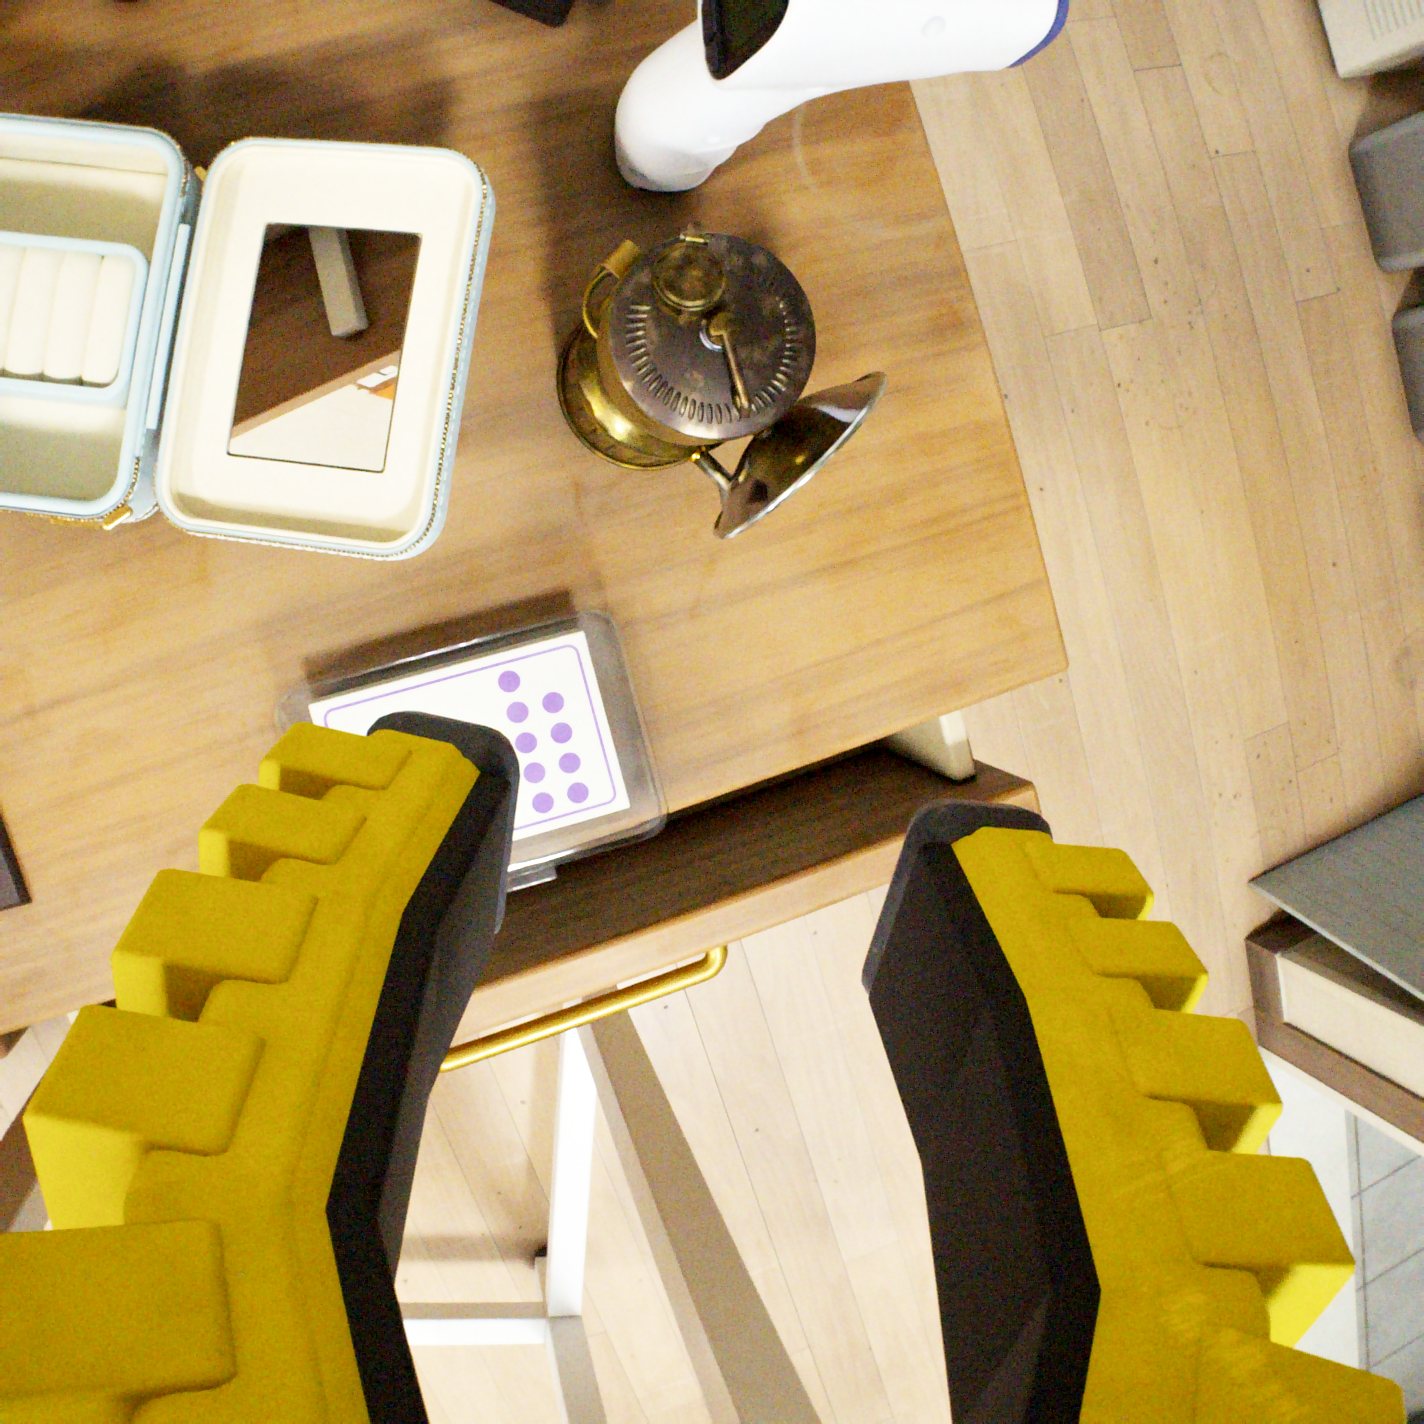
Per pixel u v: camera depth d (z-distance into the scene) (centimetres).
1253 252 129.8
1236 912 141.1
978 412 39.3
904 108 37.3
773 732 39.2
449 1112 121.1
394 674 36.1
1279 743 139.2
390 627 35.9
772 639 38.7
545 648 35.4
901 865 10.4
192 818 35.2
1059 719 131.2
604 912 42.8
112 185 30.4
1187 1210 6.3
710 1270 59.9
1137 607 131.8
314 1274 5.1
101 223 30.5
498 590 36.5
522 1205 124.4
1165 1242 6.1
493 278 35.2
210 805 35.3
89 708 34.0
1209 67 125.5
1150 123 124.6
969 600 40.2
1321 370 134.0
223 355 29.6
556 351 35.9
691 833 49.0
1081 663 131.0
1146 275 126.8
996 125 120.5
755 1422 47.5
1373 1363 162.1
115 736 34.3
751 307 27.5
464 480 35.8
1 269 27.8
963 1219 7.6
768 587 38.5
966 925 9.0
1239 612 135.3
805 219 37.1
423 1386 124.7
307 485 29.8
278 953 6.9
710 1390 52.6
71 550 33.3
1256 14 126.1
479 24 33.9
